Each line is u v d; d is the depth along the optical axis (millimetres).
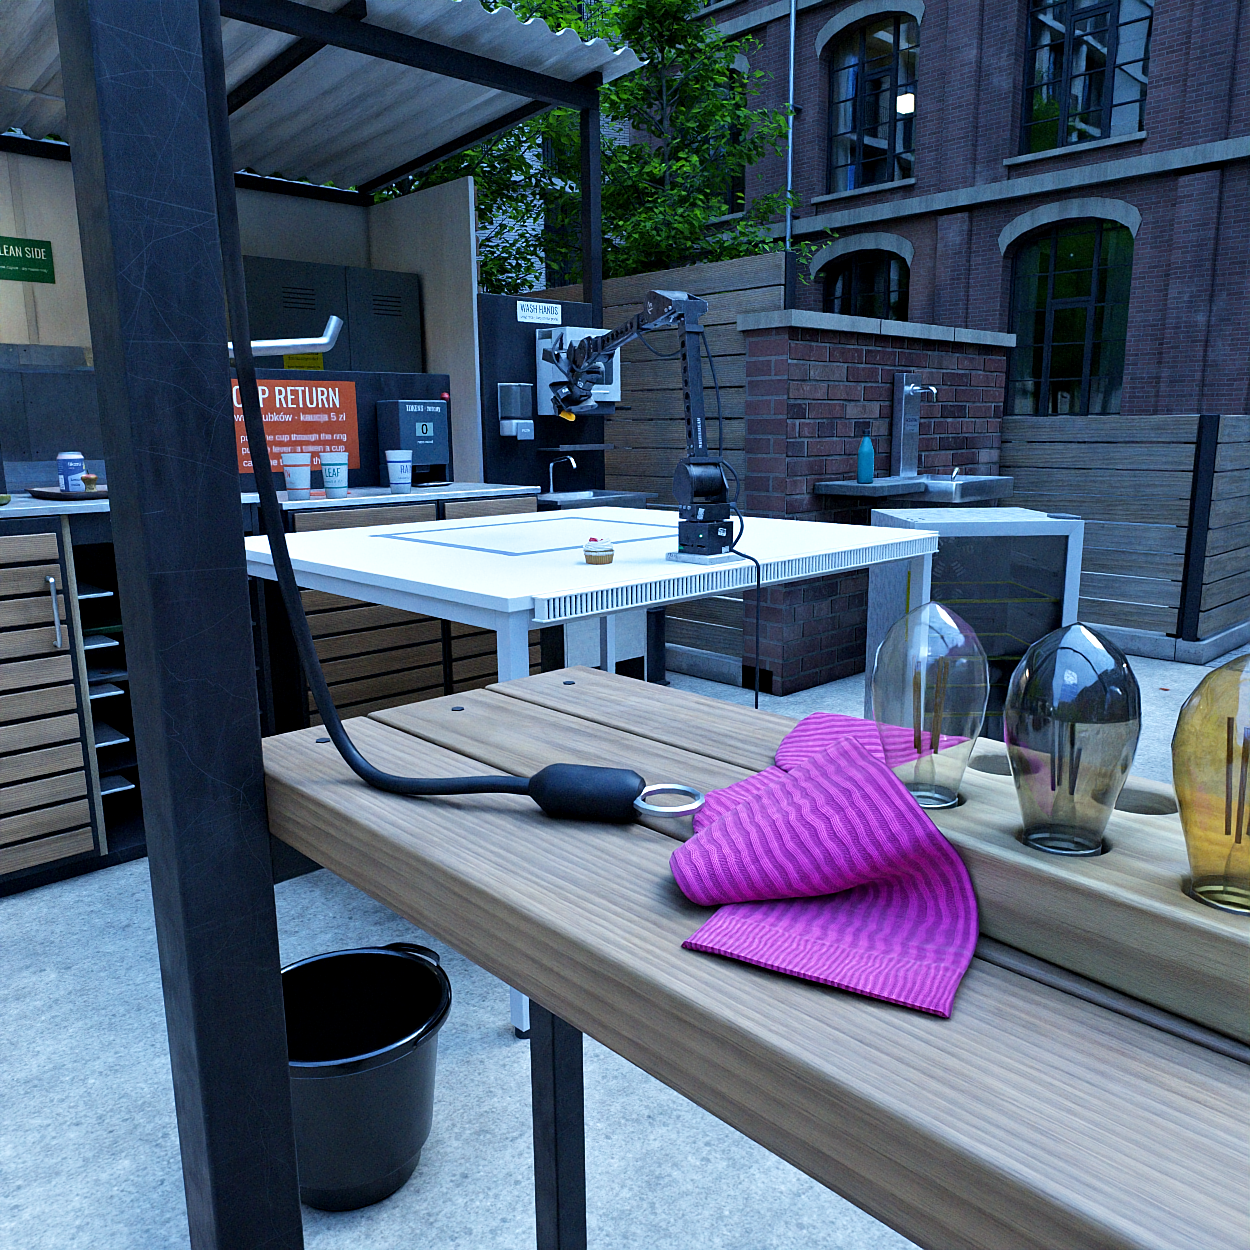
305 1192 1481
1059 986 335
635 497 3959
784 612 4197
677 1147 1618
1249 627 5183
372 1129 1440
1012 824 377
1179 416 4663
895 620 3018
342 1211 1492
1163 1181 246
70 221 4553
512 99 4407
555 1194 769
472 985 2091
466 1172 1568
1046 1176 248
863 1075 287
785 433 4056
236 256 456
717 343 4260
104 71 451
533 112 4418
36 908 2445
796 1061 296
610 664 3661
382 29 3501
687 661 4636
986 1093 279
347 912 2410
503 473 3998
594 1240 1435
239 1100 564
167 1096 1753
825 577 4362
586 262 4297
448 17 3652
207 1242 580
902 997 319
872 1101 278
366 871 478
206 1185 566
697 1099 330
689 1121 1678
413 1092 1480
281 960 2196
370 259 5570
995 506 5339
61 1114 1709
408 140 4942
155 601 497
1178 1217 235
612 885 407
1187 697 4202
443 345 5187
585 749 577
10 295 4433
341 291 4934
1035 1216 246
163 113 469
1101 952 328
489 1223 1467
